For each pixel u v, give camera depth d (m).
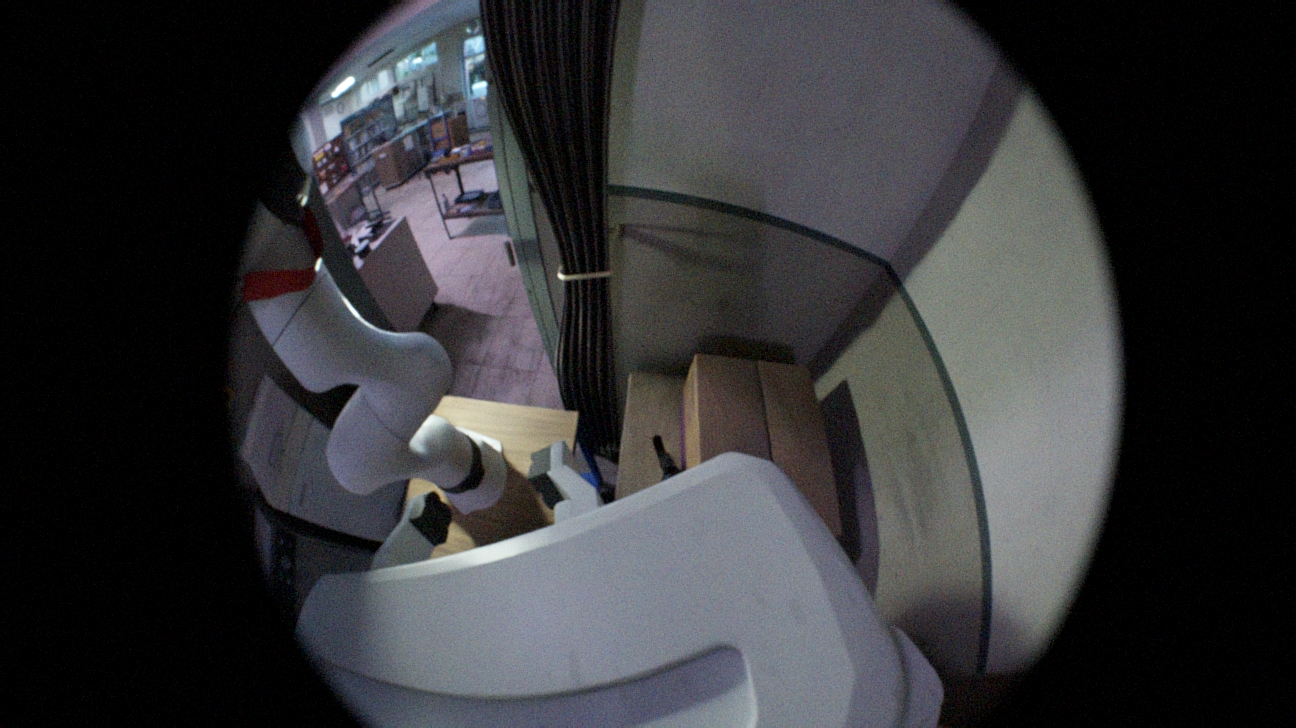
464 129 2.797
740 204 0.386
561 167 0.283
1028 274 0.138
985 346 0.226
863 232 0.390
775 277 0.500
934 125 0.192
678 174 0.352
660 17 0.165
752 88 0.239
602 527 0.056
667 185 0.368
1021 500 0.136
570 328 0.587
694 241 0.449
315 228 0.088
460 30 2.097
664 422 0.602
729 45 0.193
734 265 0.486
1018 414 0.165
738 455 0.067
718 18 0.163
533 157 0.272
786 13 0.140
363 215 1.841
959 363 0.274
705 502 0.057
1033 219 0.107
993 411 0.208
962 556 0.205
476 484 0.441
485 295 1.782
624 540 0.053
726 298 0.554
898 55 0.132
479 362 1.512
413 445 0.303
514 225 0.405
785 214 0.391
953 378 0.285
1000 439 0.190
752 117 0.273
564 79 0.188
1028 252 0.131
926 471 0.316
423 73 2.632
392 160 2.305
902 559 0.316
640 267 0.498
